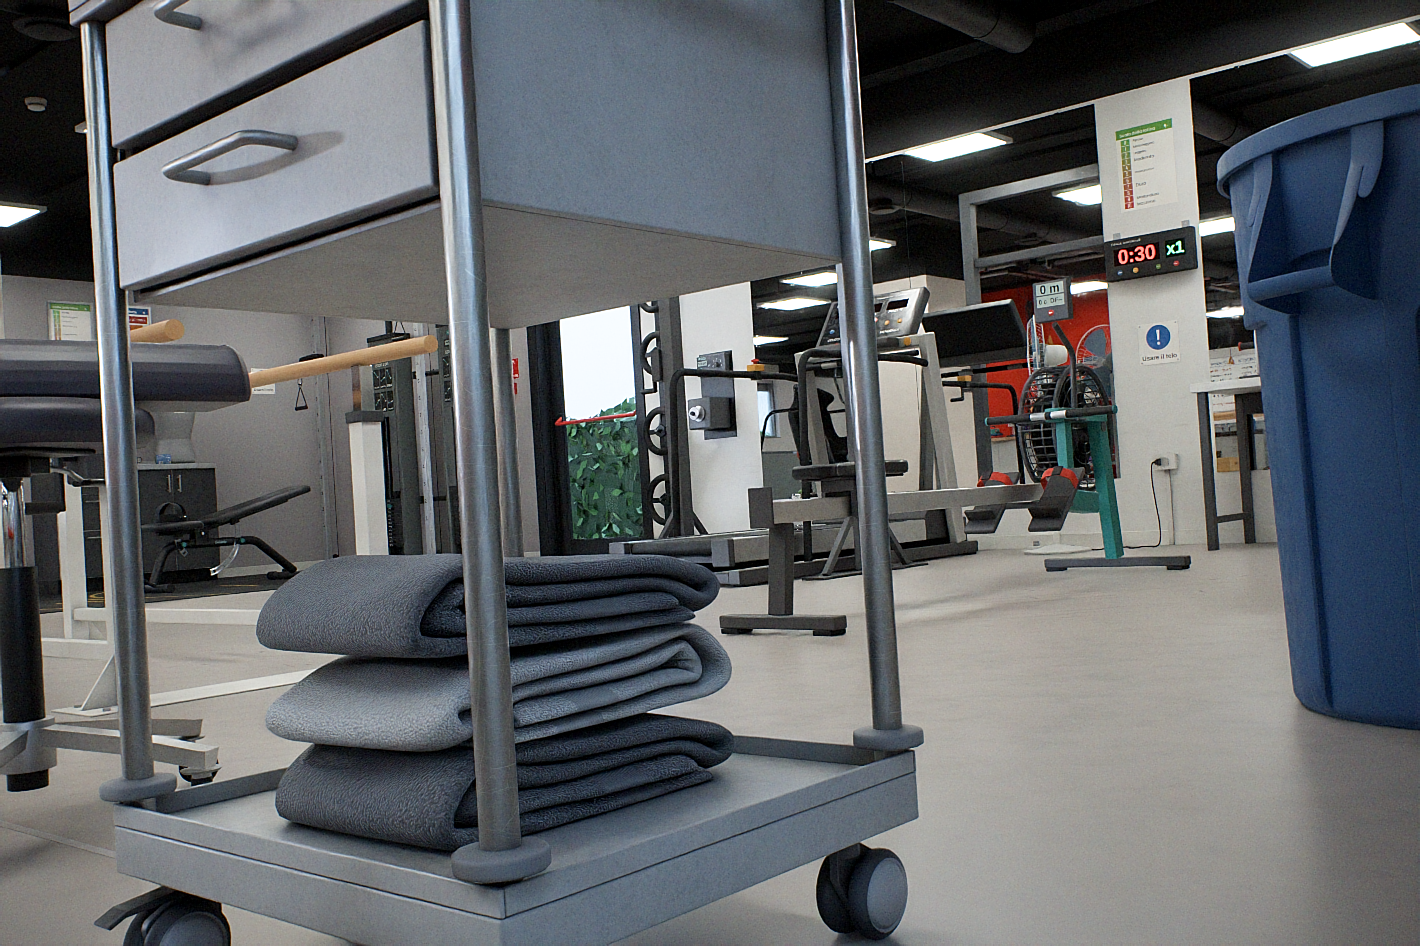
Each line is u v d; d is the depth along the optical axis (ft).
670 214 3.176
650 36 3.161
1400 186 5.798
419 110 2.730
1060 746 6.119
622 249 3.373
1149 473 22.284
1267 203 6.248
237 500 35.681
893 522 21.738
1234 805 4.853
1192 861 4.194
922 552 21.873
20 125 25.408
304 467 37.257
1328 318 6.154
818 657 10.008
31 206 28.154
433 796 3.085
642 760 3.618
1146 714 6.786
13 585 5.756
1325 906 3.690
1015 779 5.503
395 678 3.320
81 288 32.911
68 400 5.543
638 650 3.564
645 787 3.537
